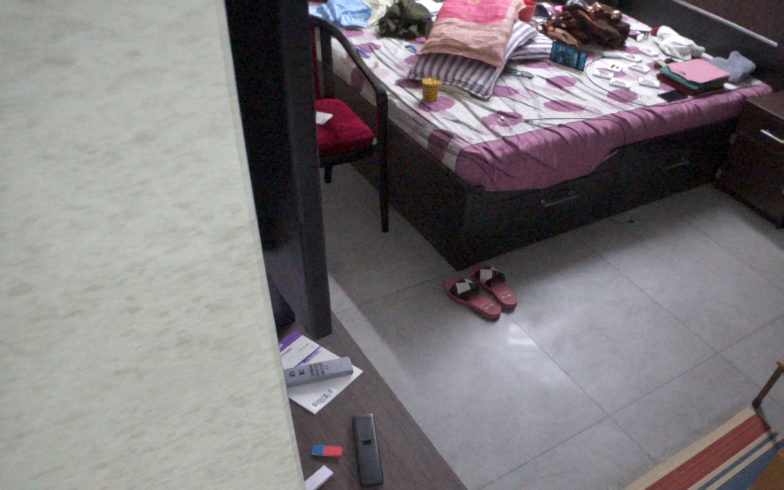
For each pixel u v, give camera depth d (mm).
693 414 2177
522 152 2392
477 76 2628
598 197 2836
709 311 2588
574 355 2320
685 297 2637
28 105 156
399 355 2227
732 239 2999
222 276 230
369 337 2273
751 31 3173
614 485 1936
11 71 148
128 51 163
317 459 1174
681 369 2328
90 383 224
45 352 205
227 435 288
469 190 2323
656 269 2754
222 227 217
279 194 558
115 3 153
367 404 1280
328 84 2568
